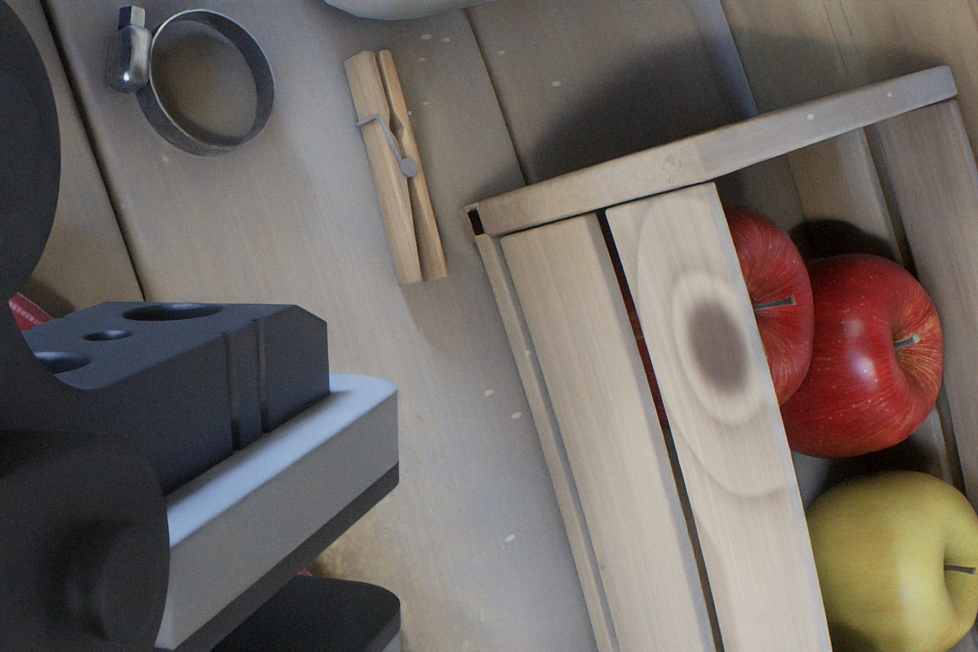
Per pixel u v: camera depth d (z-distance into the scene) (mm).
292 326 81
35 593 50
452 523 397
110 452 54
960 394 427
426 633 393
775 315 369
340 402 86
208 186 360
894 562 410
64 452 51
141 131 351
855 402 399
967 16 374
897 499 418
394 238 382
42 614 51
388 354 386
